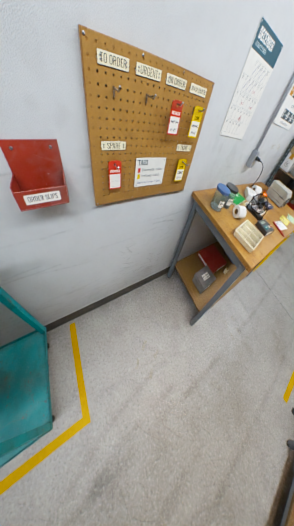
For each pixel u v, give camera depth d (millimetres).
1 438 614
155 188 781
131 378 1049
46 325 1003
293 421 1125
